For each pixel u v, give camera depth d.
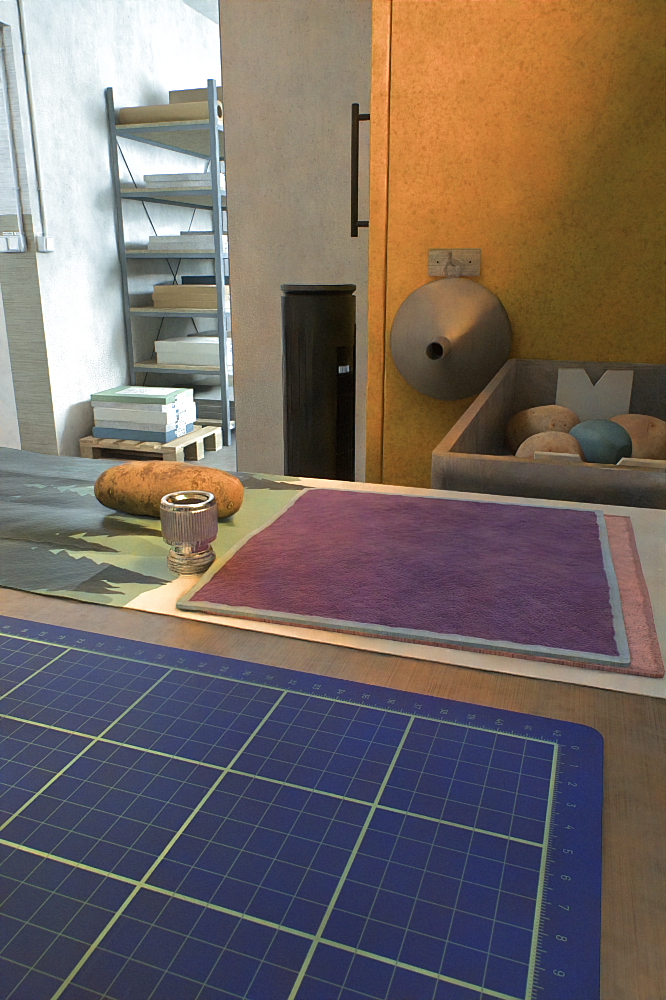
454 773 0.242
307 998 0.168
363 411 2.051
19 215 3.691
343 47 1.808
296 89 1.869
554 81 1.049
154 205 4.713
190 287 4.399
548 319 1.140
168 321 5.000
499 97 1.076
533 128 1.074
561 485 0.549
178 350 4.522
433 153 1.125
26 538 0.453
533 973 0.174
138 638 0.335
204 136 4.441
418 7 1.077
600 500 0.544
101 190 4.194
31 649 0.320
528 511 0.489
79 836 0.216
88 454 4.140
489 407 0.836
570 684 0.298
